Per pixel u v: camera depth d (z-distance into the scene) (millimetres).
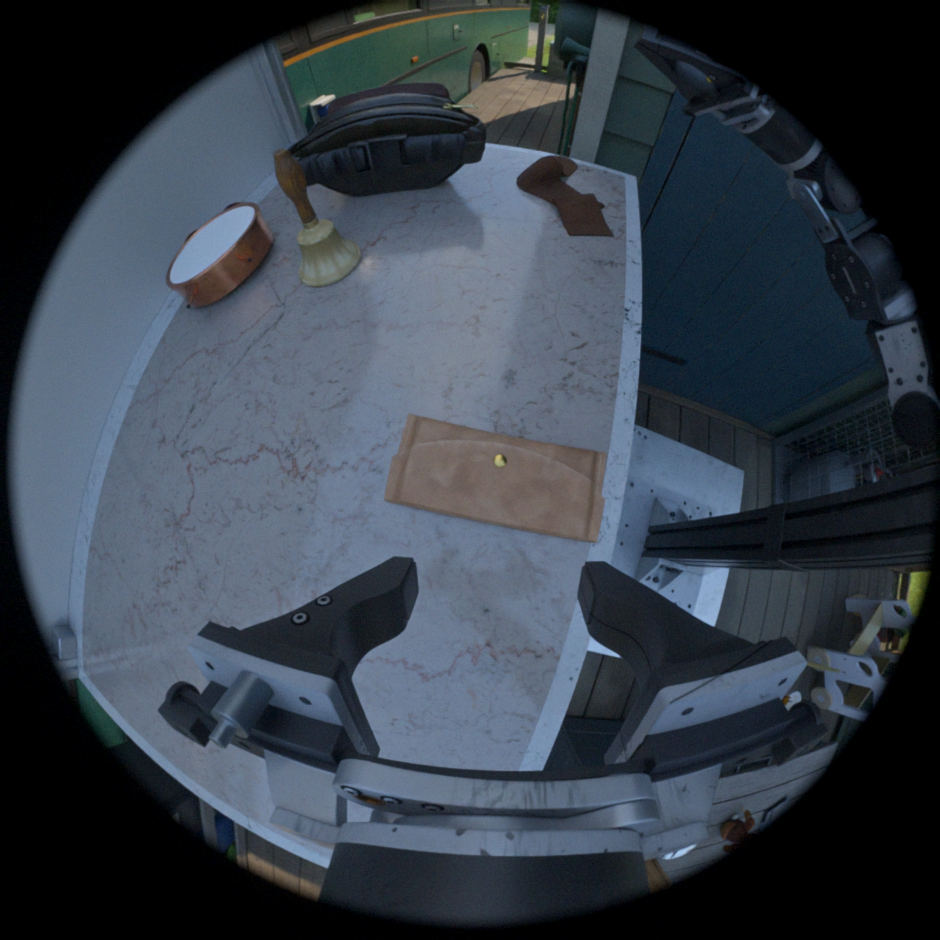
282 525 263
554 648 238
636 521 567
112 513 261
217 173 316
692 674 52
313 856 168
